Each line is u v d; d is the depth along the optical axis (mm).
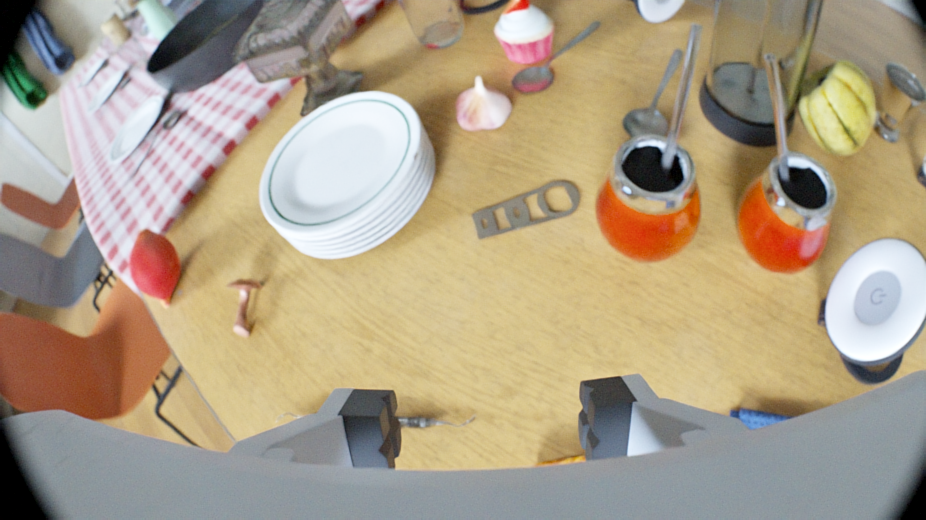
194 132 617
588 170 403
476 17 569
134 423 1226
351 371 362
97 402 709
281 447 75
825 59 405
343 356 370
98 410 689
